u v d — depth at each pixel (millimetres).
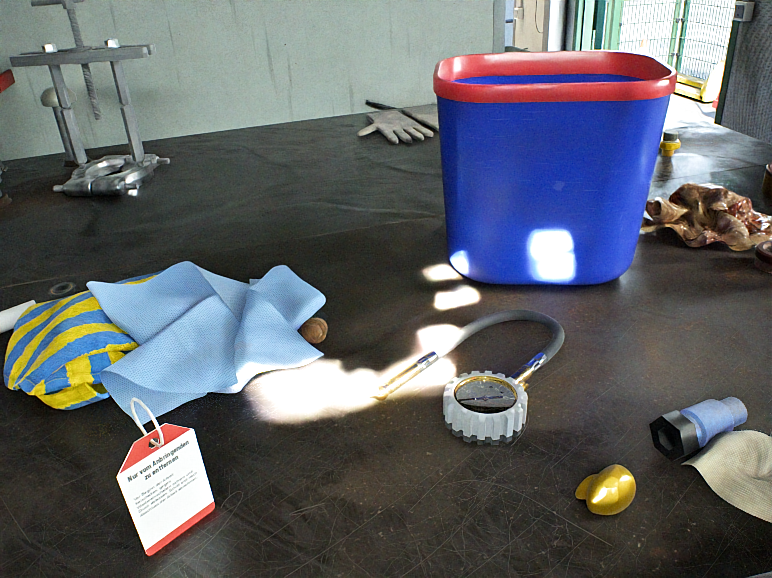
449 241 760
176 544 456
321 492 493
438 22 1554
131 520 477
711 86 6300
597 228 685
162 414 586
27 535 468
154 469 428
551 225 690
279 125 1471
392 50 1558
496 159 657
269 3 1436
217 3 1407
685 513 453
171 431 429
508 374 609
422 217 952
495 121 635
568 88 606
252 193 1085
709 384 577
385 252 855
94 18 1357
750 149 1146
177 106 1490
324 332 666
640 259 797
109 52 1040
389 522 464
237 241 915
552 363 620
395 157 1211
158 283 754
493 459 513
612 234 690
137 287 739
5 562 447
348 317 715
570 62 764
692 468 490
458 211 714
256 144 1345
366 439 542
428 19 1545
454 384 553
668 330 657
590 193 664
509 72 779
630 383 586
